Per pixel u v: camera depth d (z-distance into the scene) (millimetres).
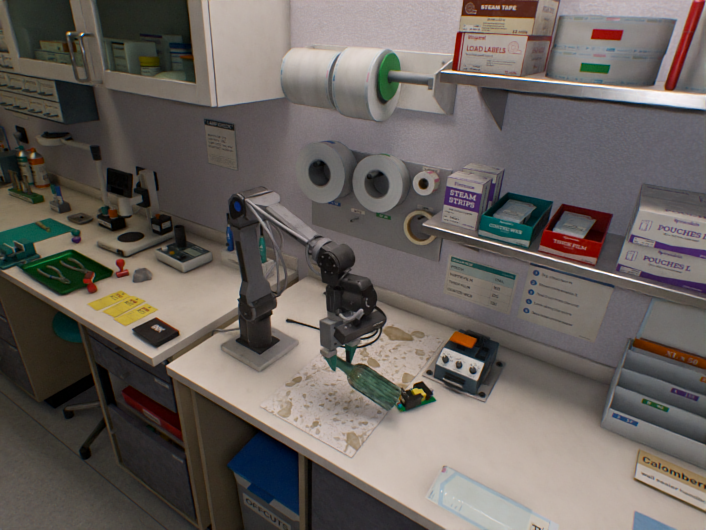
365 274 1529
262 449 1515
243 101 1262
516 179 1150
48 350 2118
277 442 1542
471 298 1342
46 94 1846
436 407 1107
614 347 1173
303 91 1167
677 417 1004
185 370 1185
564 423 1079
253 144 1584
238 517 1684
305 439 1006
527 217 1103
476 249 1249
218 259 1735
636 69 786
